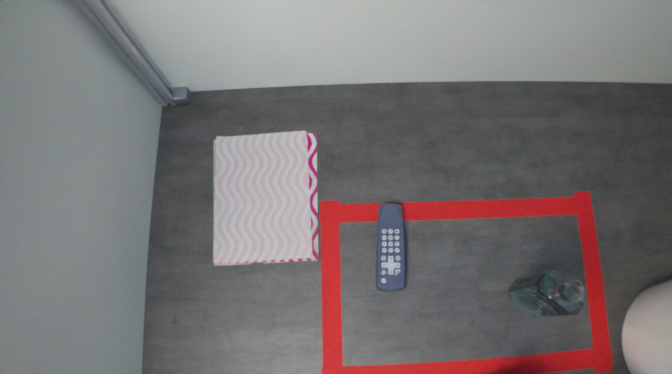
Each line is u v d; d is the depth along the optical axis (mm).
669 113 863
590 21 692
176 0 632
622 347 732
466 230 805
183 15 667
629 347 707
